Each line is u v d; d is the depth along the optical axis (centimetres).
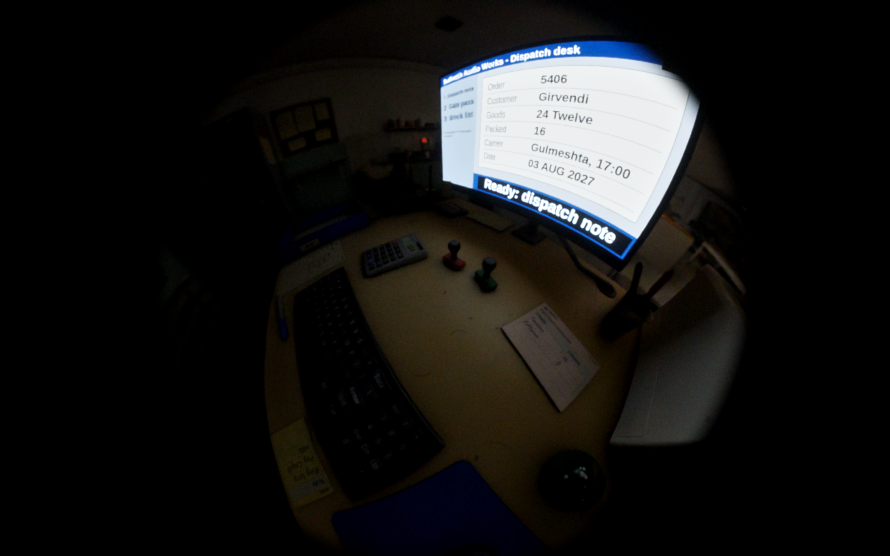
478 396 16.5
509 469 10.1
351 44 48.8
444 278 30.8
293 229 47.3
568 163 15.6
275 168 92.1
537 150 17.9
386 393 14.9
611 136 9.5
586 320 23.1
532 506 6.4
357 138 140.6
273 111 61.6
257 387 56.8
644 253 166.3
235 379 53.5
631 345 18.2
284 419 11.2
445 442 12.7
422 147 195.6
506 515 6.0
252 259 105.1
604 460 8.0
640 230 11.8
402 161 159.3
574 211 18.4
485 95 17.5
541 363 18.5
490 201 30.7
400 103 137.5
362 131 138.6
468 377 18.3
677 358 7.9
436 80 133.3
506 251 37.2
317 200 156.8
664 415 5.3
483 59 12.8
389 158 182.4
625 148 9.0
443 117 26.8
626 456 6.6
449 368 19.2
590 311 24.3
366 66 83.2
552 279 30.5
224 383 47.1
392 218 51.6
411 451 11.0
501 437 12.9
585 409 13.4
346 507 5.7
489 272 26.8
